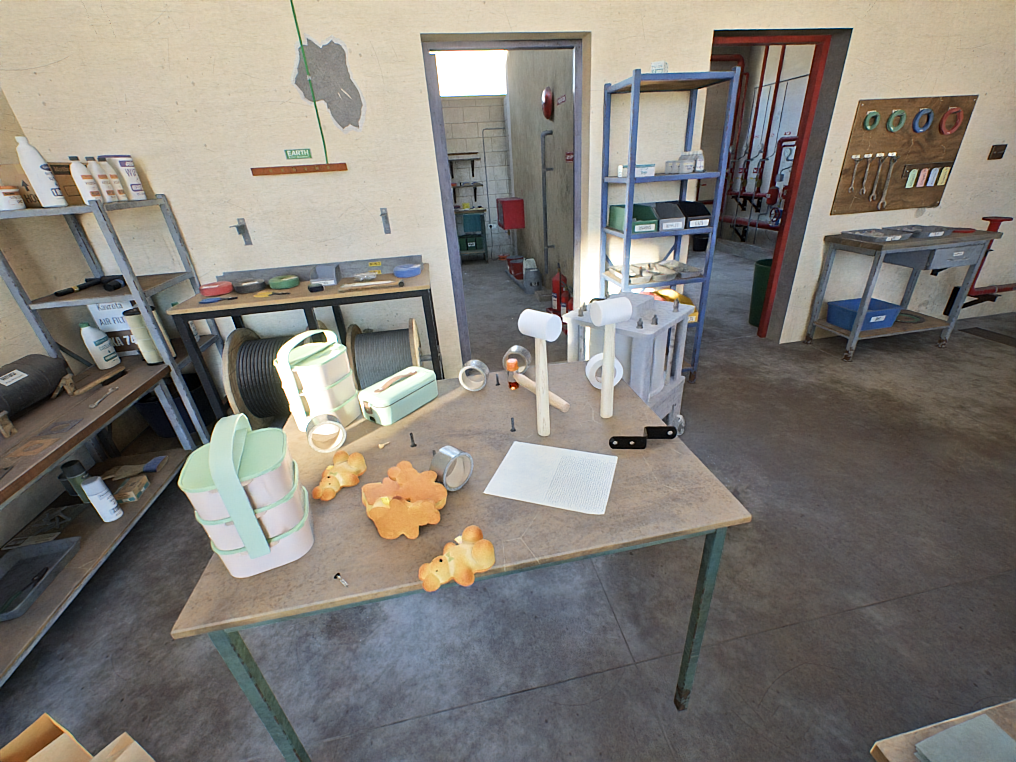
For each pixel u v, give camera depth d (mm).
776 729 1210
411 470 961
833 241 3175
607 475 1027
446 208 2807
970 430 2400
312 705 1329
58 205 1889
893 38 2735
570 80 3731
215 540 774
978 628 1429
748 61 6698
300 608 759
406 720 1281
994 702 1239
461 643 1478
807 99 3003
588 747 1196
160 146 2261
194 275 2508
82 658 1504
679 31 2490
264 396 2397
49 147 2177
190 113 2226
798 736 1192
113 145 2222
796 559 1707
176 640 1544
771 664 1363
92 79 2098
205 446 832
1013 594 1528
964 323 3798
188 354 2384
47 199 1862
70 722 1324
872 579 1611
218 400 2293
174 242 2416
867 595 1555
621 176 2562
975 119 3084
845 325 3287
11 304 1956
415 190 2584
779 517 1908
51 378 1807
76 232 2307
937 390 2804
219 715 1319
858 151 2998
